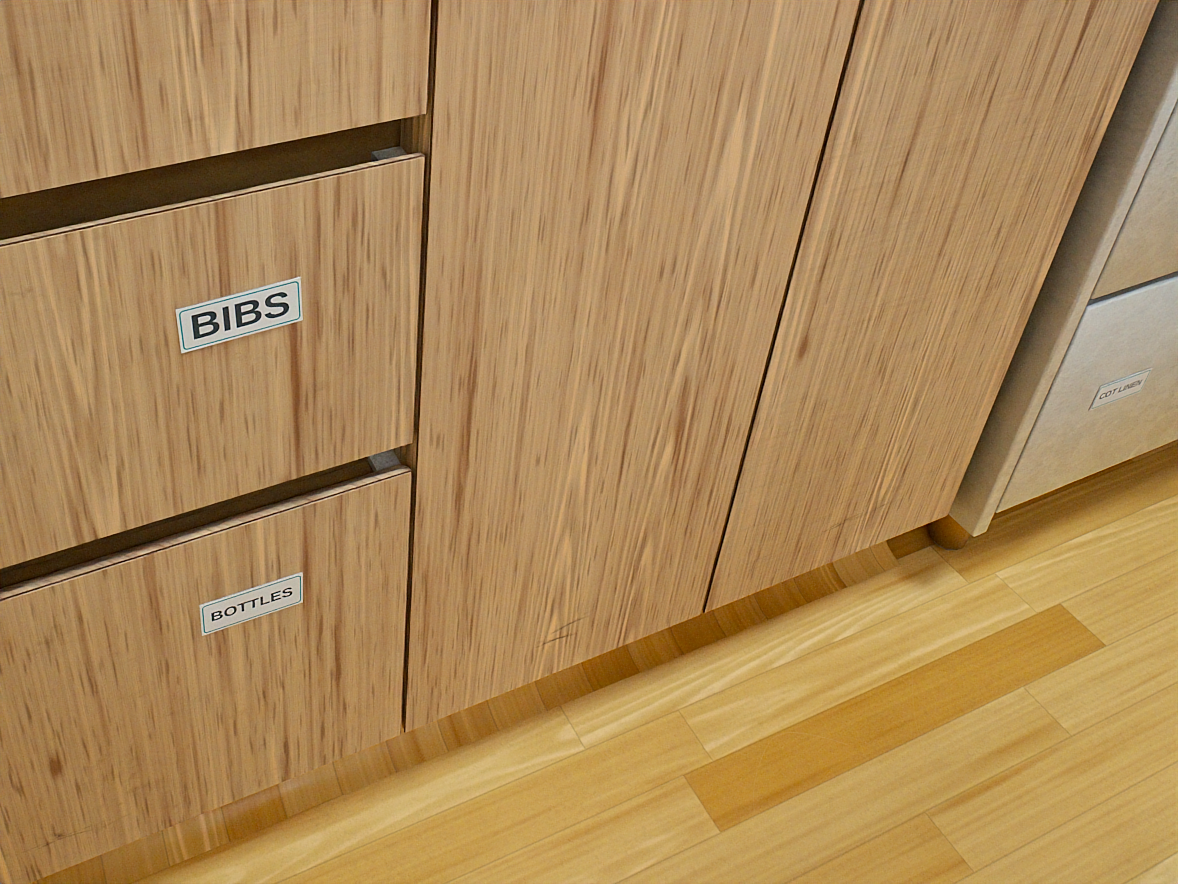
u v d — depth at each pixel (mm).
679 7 597
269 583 699
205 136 522
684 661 1014
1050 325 917
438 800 905
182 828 879
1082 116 797
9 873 744
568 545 811
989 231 824
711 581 923
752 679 999
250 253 566
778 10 627
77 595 639
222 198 543
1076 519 1157
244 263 568
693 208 682
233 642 715
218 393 604
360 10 521
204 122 518
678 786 915
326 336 615
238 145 531
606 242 666
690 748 943
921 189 765
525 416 718
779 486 888
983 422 970
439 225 607
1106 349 953
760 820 892
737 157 674
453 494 729
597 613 875
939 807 901
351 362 632
